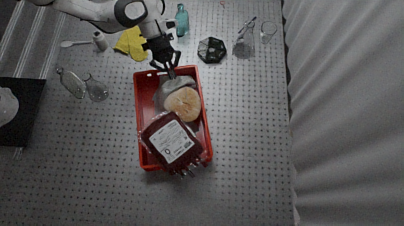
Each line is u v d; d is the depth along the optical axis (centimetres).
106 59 113.9
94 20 79.5
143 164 91.1
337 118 67.8
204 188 95.4
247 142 102.0
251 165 98.8
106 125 103.1
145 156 96.4
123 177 96.1
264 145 101.8
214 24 122.1
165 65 94.2
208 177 96.9
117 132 102.2
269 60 115.7
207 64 114.2
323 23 82.1
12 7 236.0
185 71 106.5
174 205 93.0
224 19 123.3
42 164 96.9
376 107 52.0
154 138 89.3
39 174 95.6
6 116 98.0
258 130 103.9
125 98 107.4
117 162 98.0
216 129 103.6
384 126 50.3
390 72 49.3
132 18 77.3
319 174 77.1
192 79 102.9
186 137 89.5
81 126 102.7
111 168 97.1
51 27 119.5
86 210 91.6
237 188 95.7
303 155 89.1
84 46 116.1
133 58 113.8
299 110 96.0
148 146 89.4
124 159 98.7
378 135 52.5
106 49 115.8
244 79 112.0
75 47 115.8
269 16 124.7
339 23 69.6
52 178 95.2
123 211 91.8
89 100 106.7
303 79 95.9
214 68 114.4
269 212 92.9
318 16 84.4
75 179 95.3
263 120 105.5
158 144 88.4
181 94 98.2
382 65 51.9
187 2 126.5
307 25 93.6
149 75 111.5
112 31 84.8
